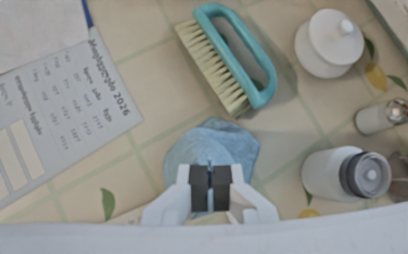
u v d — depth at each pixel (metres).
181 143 0.219
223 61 0.308
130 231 0.074
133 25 0.336
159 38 0.339
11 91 0.265
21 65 0.276
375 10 0.464
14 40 0.283
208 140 0.207
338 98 0.374
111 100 0.296
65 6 0.316
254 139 0.315
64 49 0.299
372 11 0.453
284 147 0.331
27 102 0.266
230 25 0.372
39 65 0.284
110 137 0.281
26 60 0.280
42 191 0.242
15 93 0.266
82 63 0.300
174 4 0.362
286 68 0.370
